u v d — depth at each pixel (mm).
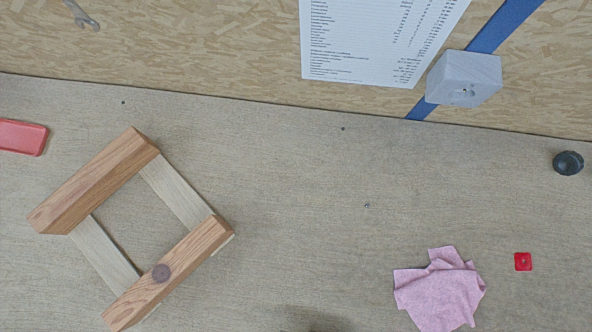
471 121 763
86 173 640
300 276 697
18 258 694
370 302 689
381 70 591
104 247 691
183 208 711
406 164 752
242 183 737
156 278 601
